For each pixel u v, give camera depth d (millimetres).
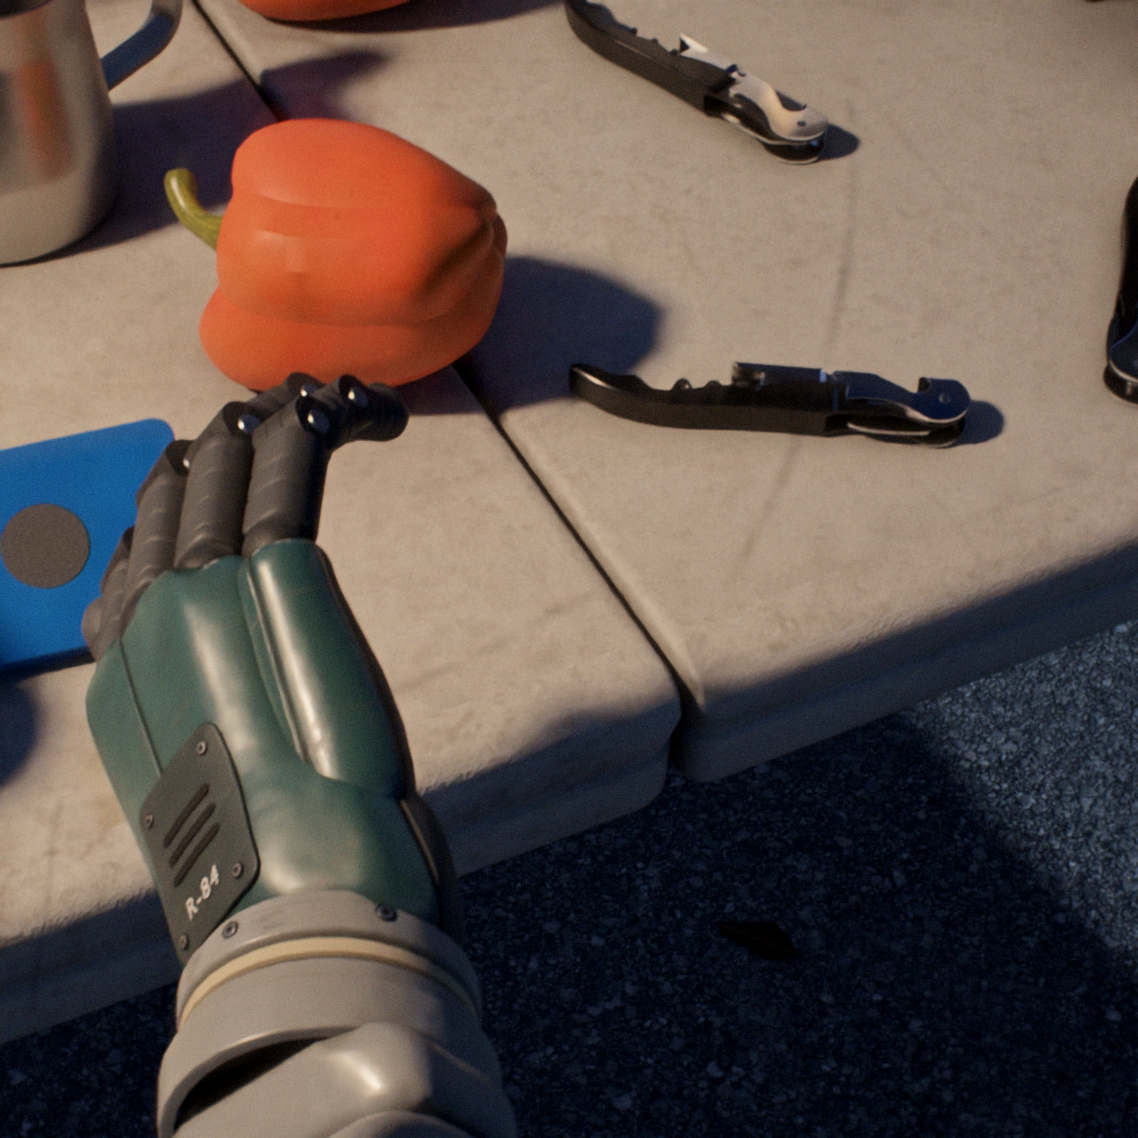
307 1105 513
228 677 578
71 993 741
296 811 557
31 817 740
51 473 790
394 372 834
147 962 747
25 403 852
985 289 904
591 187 934
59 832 736
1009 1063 1585
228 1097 524
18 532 782
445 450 843
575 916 1651
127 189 926
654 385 866
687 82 960
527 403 859
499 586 804
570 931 1643
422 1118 498
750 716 801
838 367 875
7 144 865
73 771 751
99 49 982
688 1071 1576
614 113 963
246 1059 521
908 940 1645
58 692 771
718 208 928
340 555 811
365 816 554
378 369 833
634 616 807
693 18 1005
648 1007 1606
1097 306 900
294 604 576
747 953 1635
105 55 932
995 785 1730
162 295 889
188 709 581
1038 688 1788
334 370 832
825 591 807
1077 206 936
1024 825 1709
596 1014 1602
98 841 735
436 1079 509
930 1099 1567
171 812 580
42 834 736
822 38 999
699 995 1613
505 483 834
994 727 1764
